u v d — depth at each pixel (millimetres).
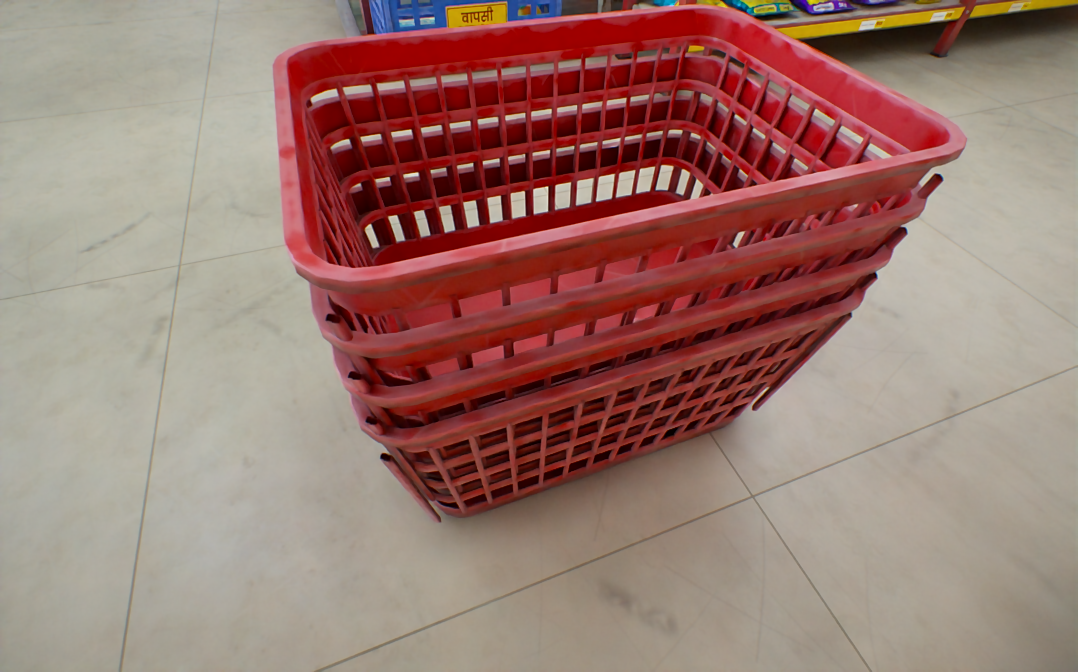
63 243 806
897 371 676
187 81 1220
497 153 542
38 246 800
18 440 574
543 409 385
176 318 705
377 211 529
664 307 359
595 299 302
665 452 586
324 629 457
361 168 506
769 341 444
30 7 1541
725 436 602
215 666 436
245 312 716
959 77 1364
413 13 1179
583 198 930
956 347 707
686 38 541
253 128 1073
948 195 969
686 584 491
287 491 543
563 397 364
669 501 546
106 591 473
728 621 470
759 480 565
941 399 647
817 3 1275
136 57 1308
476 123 514
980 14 1404
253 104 1148
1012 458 592
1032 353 703
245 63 1301
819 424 617
